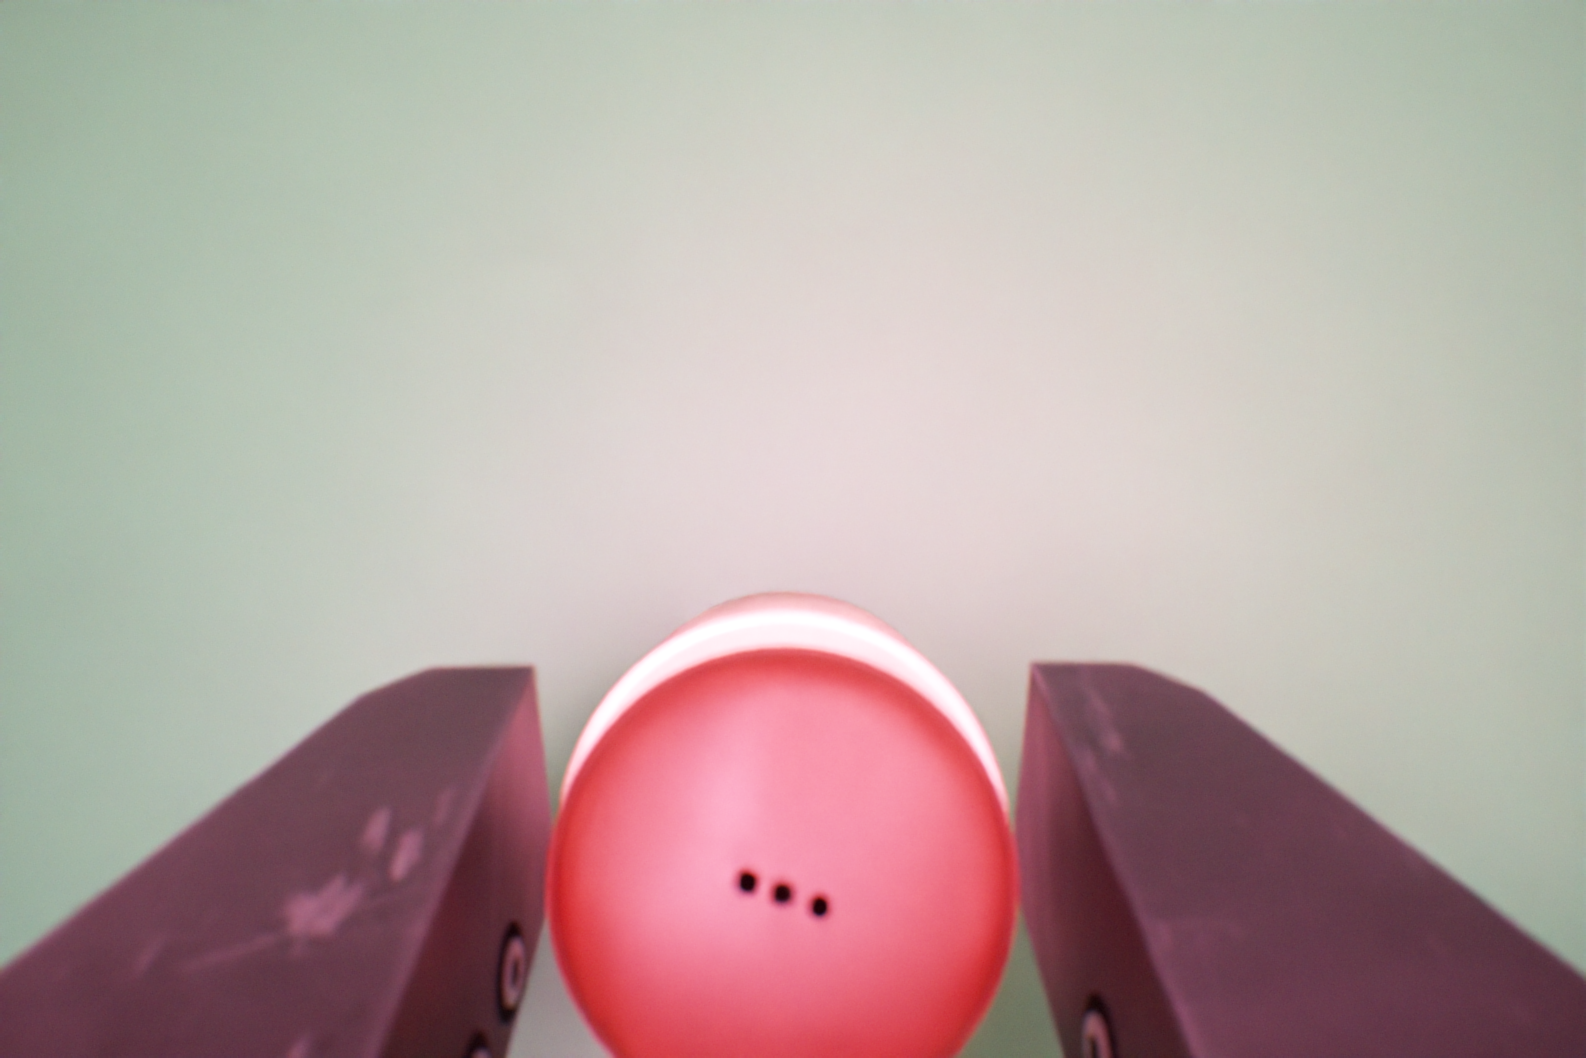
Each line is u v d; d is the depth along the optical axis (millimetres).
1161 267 206
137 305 204
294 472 199
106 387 201
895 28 213
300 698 193
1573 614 196
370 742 91
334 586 196
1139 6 214
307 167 208
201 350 203
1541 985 67
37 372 202
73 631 195
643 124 210
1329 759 192
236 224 206
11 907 187
